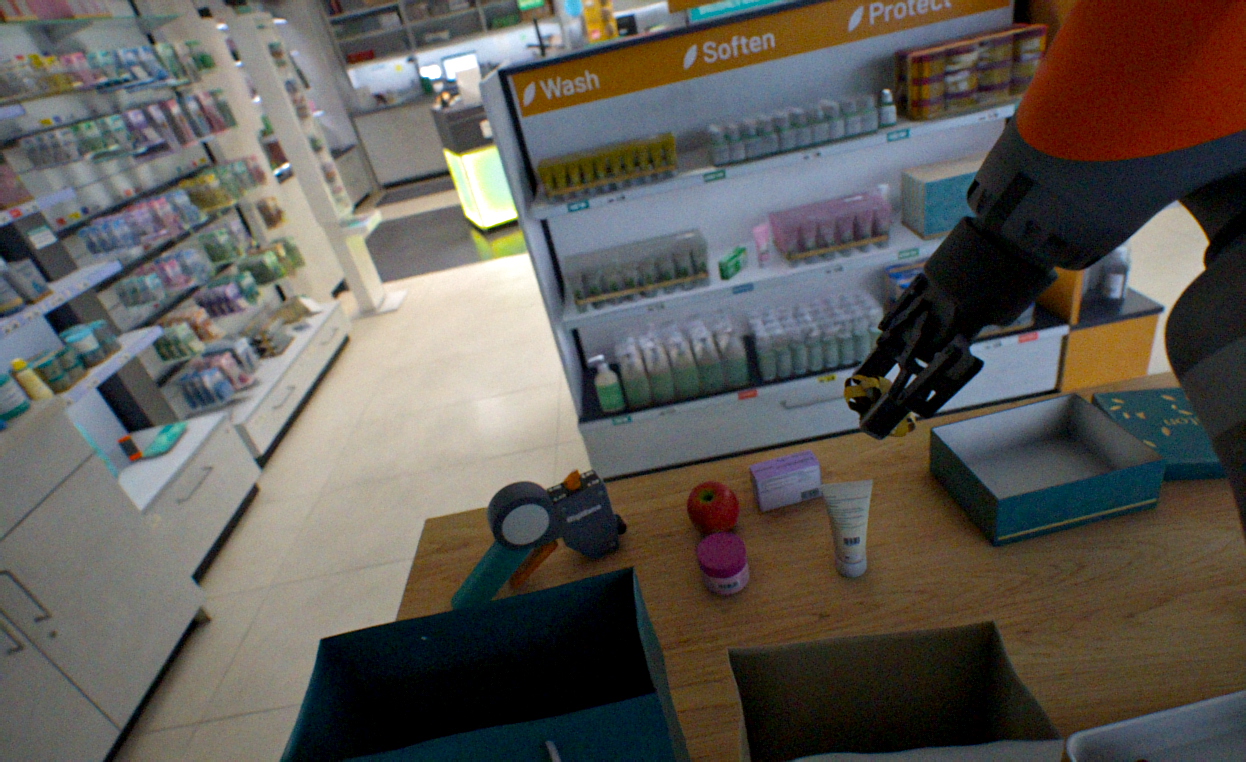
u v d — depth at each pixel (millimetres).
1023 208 417
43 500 1719
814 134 1865
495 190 5399
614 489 1022
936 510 855
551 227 2238
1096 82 375
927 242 2005
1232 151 370
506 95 2021
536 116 2062
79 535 1793
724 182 2196
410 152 7795
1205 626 658
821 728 535
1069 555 759
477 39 7576
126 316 2772
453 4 7421
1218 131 360
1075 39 387
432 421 3064
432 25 7709
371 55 7652
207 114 3215
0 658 1533
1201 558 722
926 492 886
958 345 459
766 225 2041
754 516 912
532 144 2102
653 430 2224
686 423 2218
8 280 2090
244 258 3476
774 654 485
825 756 409
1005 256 440
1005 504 756
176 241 3112
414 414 3156
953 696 507
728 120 1943
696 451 2277
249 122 4180
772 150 1879
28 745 1553
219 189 3158
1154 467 757
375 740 531
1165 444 835
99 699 1751
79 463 1838
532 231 2010
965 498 829
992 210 432
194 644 2149
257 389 3109
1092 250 418
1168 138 366
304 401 3461
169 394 2919
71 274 2415
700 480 999
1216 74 342
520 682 545
